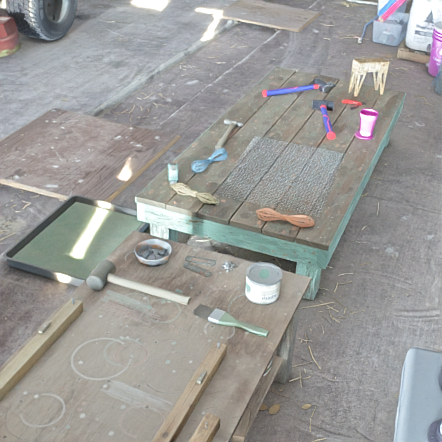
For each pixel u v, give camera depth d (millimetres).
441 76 4964
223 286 2173
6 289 2684
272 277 2105
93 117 4056
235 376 1850
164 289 2085
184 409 1685
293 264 3025
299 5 6924
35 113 4057
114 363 1843
